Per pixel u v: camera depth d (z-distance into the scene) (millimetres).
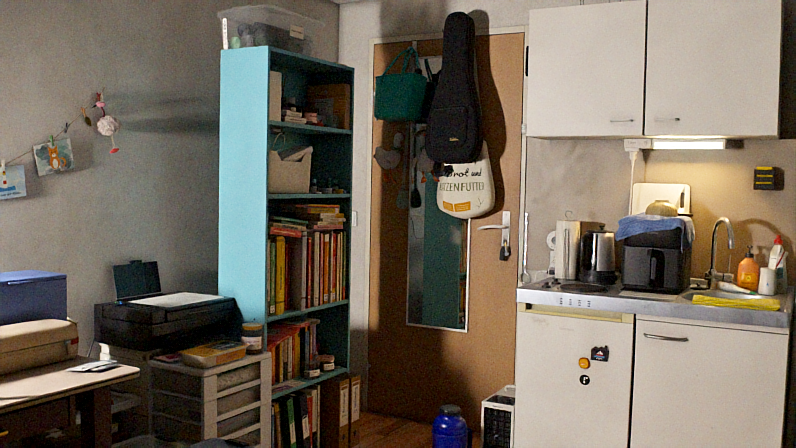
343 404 3243
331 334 3416
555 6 3467
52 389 1779
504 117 3605
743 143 3088
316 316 3453
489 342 3688
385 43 3928
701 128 2904
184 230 3133
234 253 2915
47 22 2519
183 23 3070
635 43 3015
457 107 3470
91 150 2707
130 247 2886
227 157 2914
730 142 3113
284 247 2964
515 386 3310
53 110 2560
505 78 3595
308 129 3083
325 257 3215
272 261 2905
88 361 2060
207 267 3263
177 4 3035
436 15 3770
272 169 2878
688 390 2683
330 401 3239
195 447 2257
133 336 2598
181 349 2743
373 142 3971
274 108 2854
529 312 2974
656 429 2744
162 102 2993
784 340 2520
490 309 3678
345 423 3264
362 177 4021
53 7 2536
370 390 4039
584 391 2873
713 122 2881
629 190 3328
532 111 3241
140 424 2661
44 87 2524
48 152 2538
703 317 2629
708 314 2620
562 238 3273
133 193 2887
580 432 2887
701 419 2664
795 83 2986
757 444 2573
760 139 3040
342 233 3326
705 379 2653
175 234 3089
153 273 2944
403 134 3881
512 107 3583
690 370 2677
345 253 3339
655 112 2988
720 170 3137
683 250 2896
